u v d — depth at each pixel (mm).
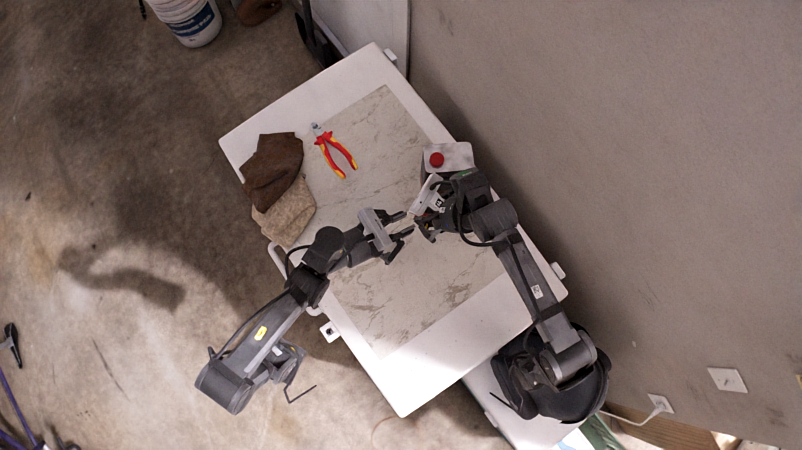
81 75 2301
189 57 2309
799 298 549
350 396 1972
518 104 1066
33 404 1905
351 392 1975
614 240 1035
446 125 1591
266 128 1292
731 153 561
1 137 2226
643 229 896
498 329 1185
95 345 1990
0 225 2109
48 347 1976
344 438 1932
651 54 599
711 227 689
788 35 366
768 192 526
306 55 2304
